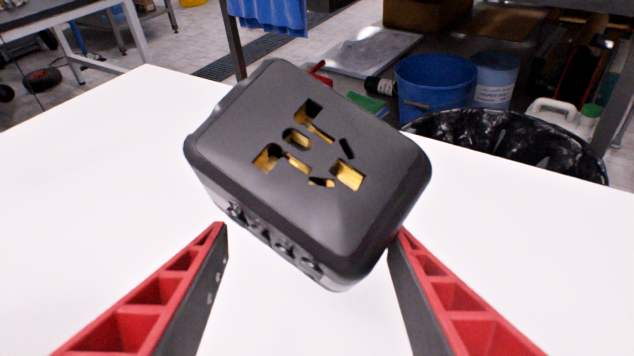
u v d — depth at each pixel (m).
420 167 0.120
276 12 1.221
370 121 0.124
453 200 0.397
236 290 0.334
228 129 0.120
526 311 0.296
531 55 1.961
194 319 0.098
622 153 1.640
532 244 0.345
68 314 0.327
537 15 2.397
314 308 0.314
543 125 0.887
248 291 0.332
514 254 0.339
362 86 1.839
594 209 0.371
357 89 1.819
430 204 0.395
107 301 0.335
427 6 2.232
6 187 0.478
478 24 2.349
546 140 0.886
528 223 0.365
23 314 0.331
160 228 0.400
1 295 0.348
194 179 0.460
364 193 0.114
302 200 0.113
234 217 0.130
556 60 1.563
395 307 0.309
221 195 0.127
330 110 0.125
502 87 1.459
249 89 0.126
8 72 3.010
